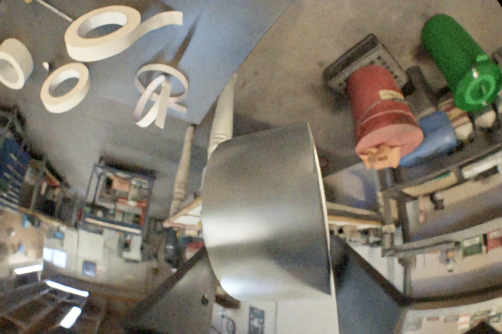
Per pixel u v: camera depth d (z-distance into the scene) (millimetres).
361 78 813
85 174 2789
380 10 612
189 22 220
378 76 762
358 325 53
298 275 78
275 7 200
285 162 85
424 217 1088
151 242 6183
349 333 59
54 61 229
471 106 549
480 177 746
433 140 777
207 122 1545
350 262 71
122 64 275
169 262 5961
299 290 83
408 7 540
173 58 277
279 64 1019
